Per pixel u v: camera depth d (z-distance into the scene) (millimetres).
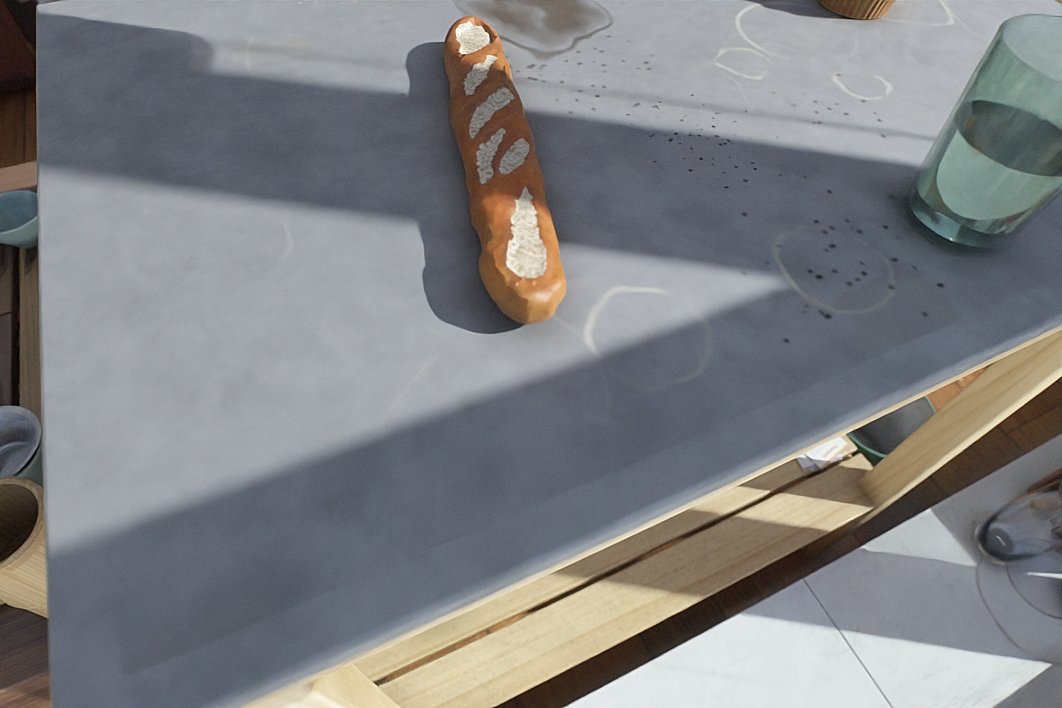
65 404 249
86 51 398
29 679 432
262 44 412
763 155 366
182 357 265
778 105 398
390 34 426
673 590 743
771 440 255
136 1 438
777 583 970
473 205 303
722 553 772
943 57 445
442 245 310
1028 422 1167
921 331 293
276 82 387
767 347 283
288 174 336
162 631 202
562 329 283
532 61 414
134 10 431
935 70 434
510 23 441
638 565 759
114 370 259
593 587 741
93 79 380
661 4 470
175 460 237
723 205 338
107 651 197
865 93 411
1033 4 505
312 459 240
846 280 310
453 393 261
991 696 724
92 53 397
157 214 314
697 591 744
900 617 774
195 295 285
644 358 276
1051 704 721
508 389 263
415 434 249
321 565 217
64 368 258
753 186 349
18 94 1619
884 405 273
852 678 730
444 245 310
